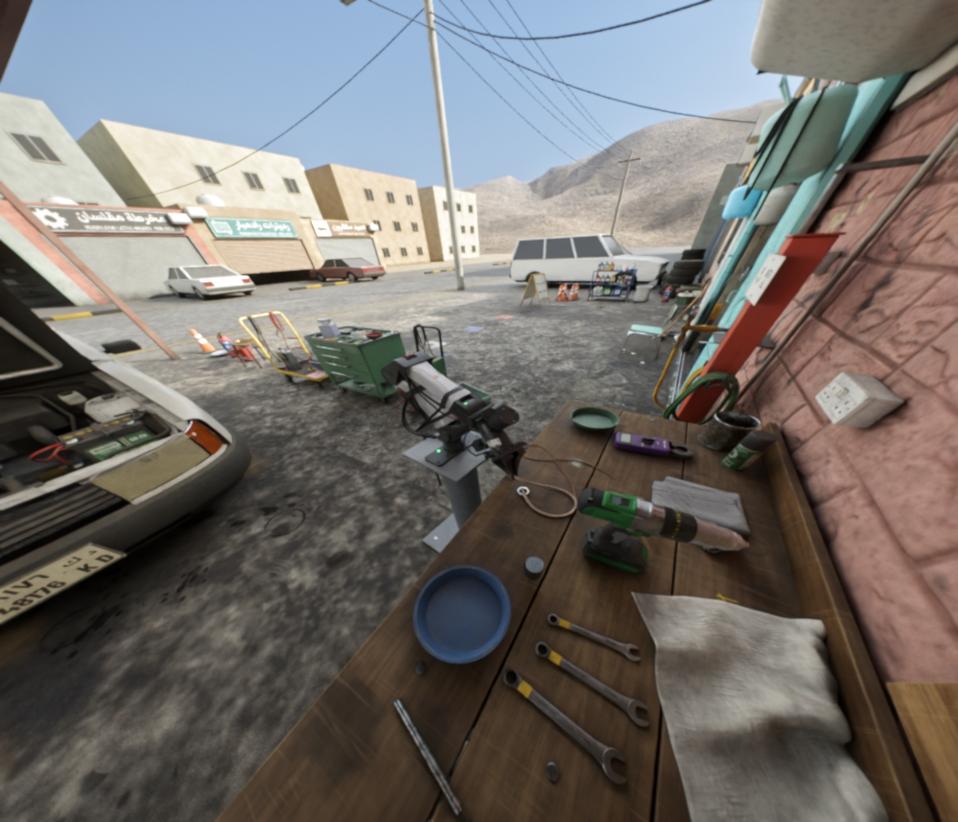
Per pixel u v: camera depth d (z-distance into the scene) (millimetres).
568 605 471
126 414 1329
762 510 618
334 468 1929
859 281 748
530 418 2382
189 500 1257
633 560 485
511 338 4530
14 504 954
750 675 384
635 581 500
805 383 782
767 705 345
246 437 2316
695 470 734
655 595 478
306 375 3114
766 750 327
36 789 787
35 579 937
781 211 2327
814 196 1136
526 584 504
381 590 1214
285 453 2103
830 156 1048
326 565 1324
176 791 774
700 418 1194
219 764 812
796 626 421
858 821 270
